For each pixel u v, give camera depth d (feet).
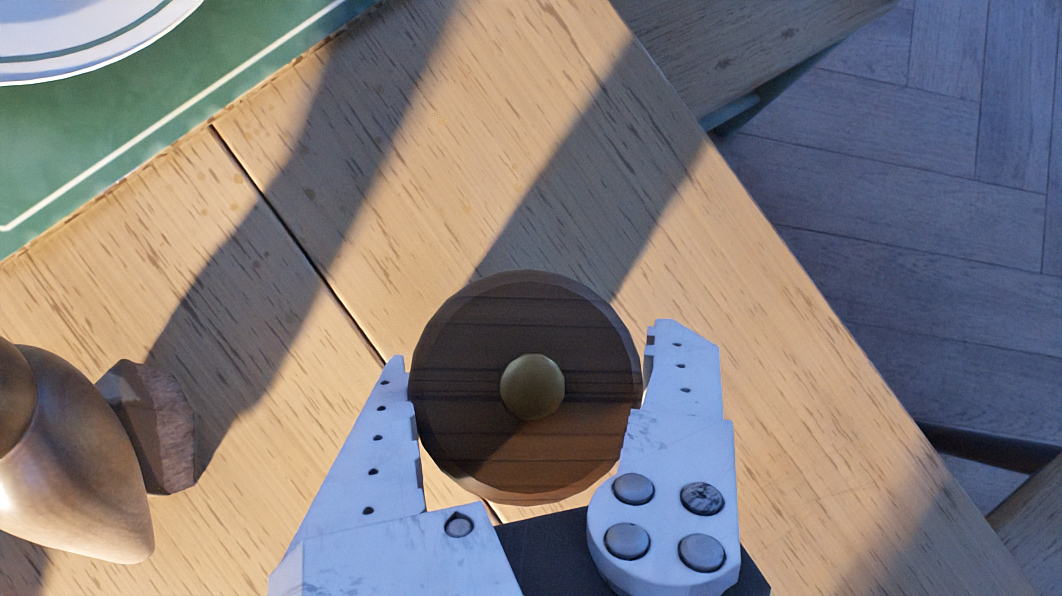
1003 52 3.956
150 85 0.920
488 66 1.002
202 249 0.929
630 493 0.326
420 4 0.997
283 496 0.915
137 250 0.918
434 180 0.977
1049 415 3.793
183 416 0.882
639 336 0.996
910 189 3.803
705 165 1.032
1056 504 2.117
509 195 0.989
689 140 1.032
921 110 3.855
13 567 0.866
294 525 0.913
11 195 0.886
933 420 3.702
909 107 3.847
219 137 0.961
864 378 1.035
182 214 0.929
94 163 0.903
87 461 0.632
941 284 3.778
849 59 3.825
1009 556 1.041
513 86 1.004
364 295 0.950
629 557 0.298
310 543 0.323
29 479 0.595
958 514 1.036
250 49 0.942
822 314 1.035
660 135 1.027
